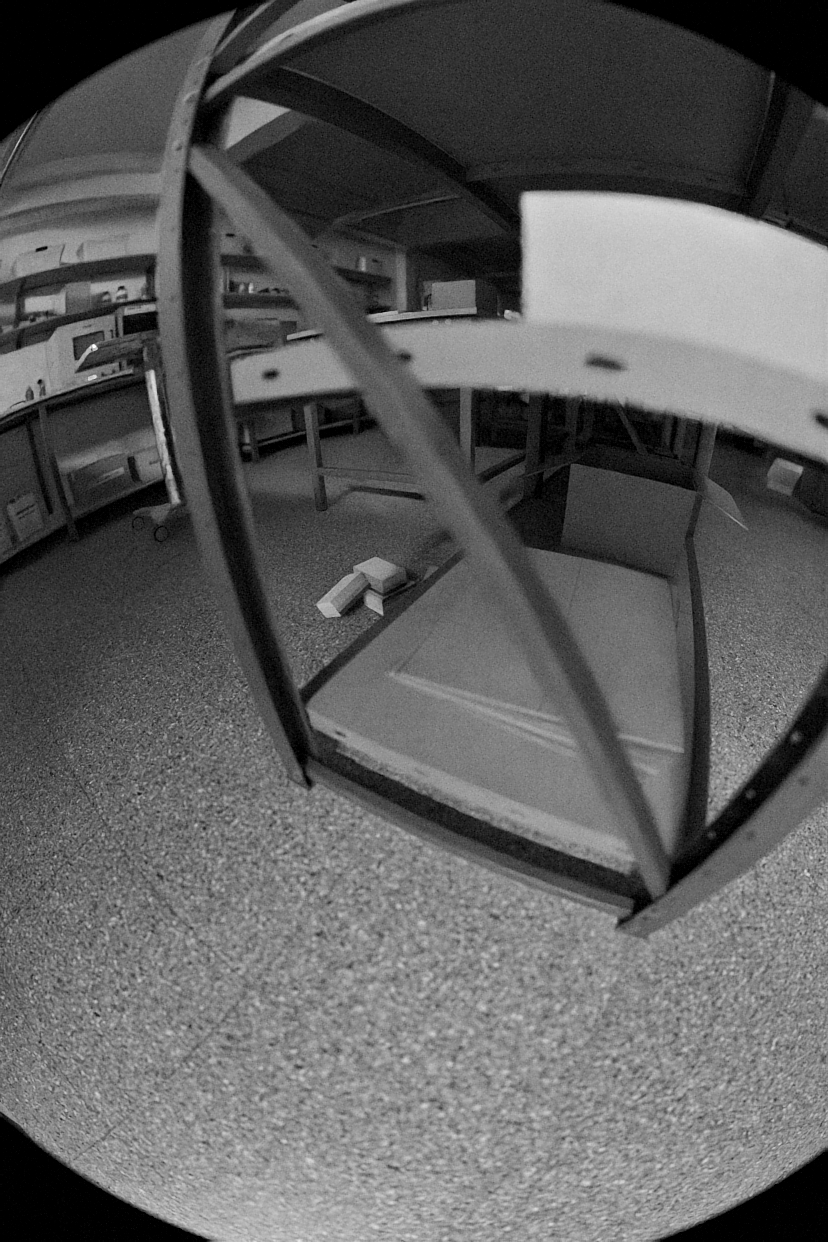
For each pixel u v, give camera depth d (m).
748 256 0.115
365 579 1.002
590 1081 0.233
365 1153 0.160
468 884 0.481
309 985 0.355
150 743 0.661
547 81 0.133
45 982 0.229
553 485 1.479
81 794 0.538
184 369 0.258
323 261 0.193
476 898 0.463
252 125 0.839
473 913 0.445
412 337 0.219
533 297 0.199
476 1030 0.313
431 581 0.853
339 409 3.530
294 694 0.535
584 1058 0.263
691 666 0.609
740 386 0.146
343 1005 0.337
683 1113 0.150
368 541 1.403
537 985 0.356
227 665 0.860
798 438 0.141
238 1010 0.309
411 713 0.549
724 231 0.112
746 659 0.839
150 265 1.661
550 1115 0.201
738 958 0.321
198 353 0.292
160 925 0.384
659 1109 0.169
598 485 0.862
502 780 0.457
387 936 0.419
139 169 0.951
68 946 0.301
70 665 0.845
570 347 0.182
